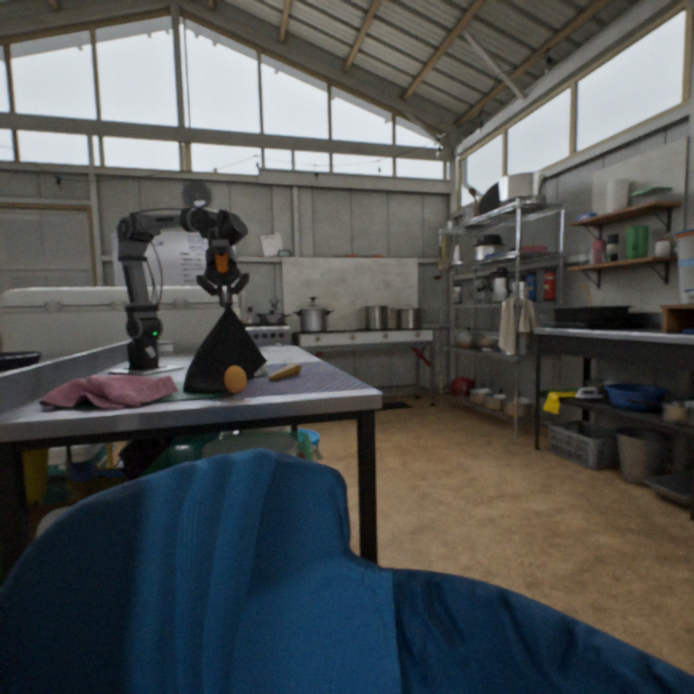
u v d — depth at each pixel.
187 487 0.464
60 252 4.007
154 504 0.443
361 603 0.563
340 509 0.571
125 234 1.160
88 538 0.383
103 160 4.022
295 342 4.265
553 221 3.480
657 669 0.410
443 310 5.082
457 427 3.653
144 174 4.075
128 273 1.193
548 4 3.154
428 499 2.291
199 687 0.435
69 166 3.941
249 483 0.503
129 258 1.187
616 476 2.533
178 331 1.891
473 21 3.486
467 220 3.992
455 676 0.532
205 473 0.485
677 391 2.508
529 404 3.349
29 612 0.340
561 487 2.400
